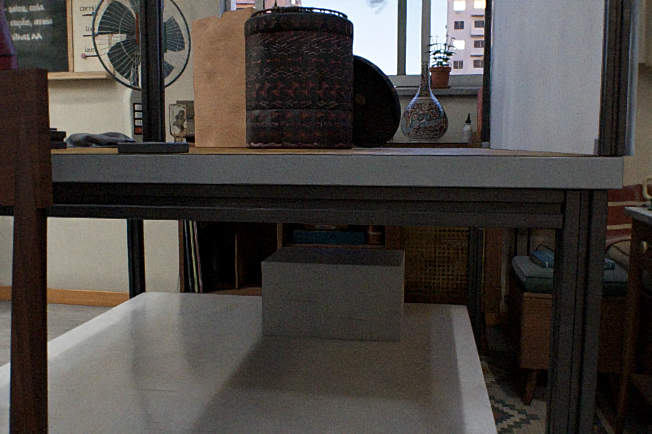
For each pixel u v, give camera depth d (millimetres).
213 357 1448
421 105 2232
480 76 2494
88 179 665
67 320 2552
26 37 2697
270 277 1601
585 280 609
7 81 549
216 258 2401
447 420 1116
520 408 1696
